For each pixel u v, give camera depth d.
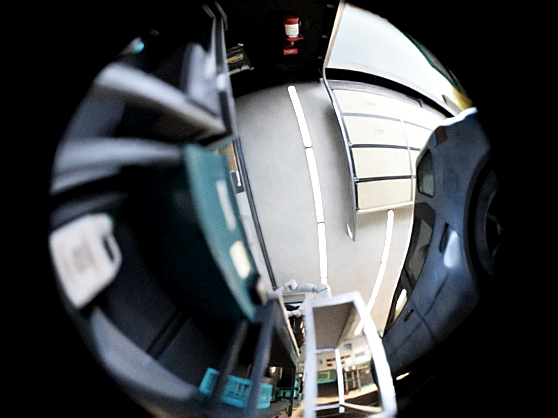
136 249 0.408
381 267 2.285
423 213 0.663
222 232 0.409
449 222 0.329
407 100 1.000
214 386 0.147
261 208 2.237
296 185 2.047
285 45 0.582
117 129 0.217
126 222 0.368
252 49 0.612
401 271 1.046
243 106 1.692
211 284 0.400
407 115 1.043
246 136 1.877
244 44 0.502
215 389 0.136
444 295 0.270
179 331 0.436
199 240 0.345
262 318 0.548
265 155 1.952
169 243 0.373
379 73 0.754
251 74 1.120
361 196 1.742
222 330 0.624
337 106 1.333
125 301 0.253
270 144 1.886
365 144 1.462
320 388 1.805
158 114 0.196
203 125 0.326
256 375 0.256
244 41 0.452
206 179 0.354
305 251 2.391
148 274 0.444
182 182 0.295
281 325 0.646
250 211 2.236
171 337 0.382
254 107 1.687
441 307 0.255
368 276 2.423
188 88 0.180
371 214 2.010
